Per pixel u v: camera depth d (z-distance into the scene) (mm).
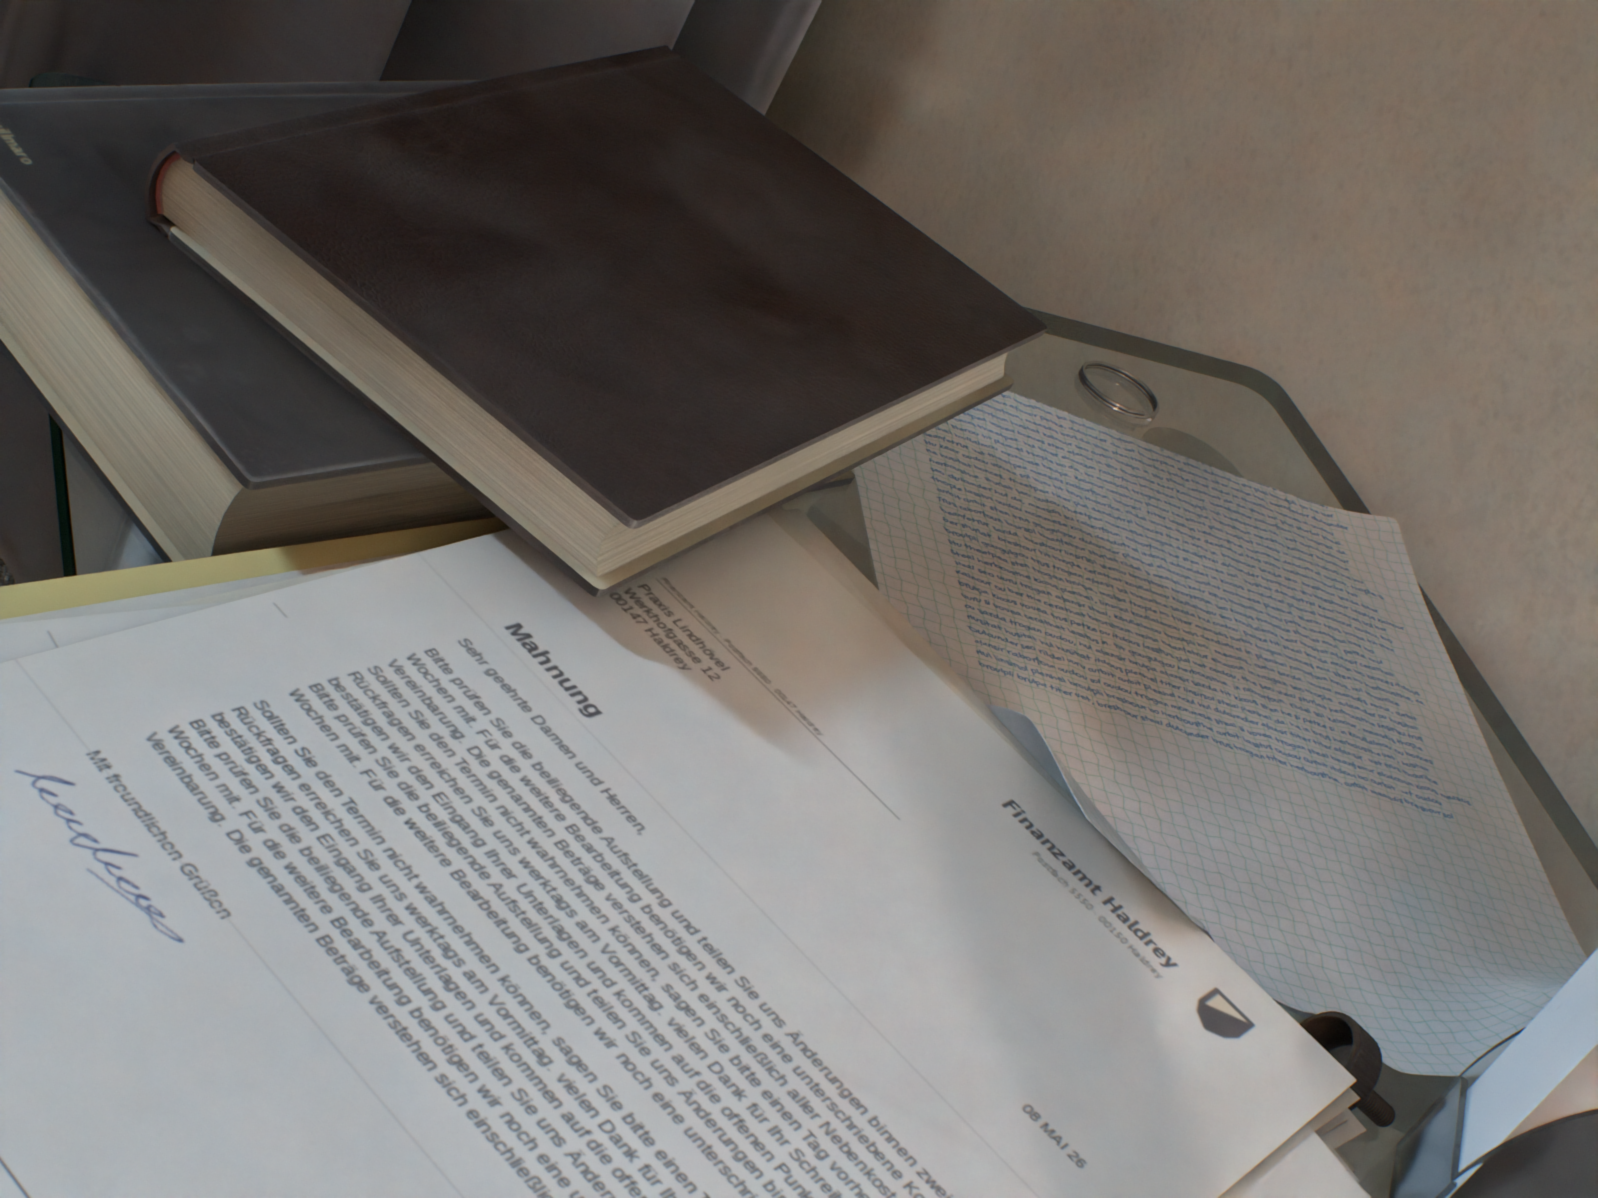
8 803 409
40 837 406
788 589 562
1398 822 659
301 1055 394
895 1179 429
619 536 519
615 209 609
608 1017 431
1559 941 647
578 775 479
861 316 621
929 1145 440
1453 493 830
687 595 543
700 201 633
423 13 1207
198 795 430
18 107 571
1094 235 1048
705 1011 442
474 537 538
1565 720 769
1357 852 637
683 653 525
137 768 428
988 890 506
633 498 509
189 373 516
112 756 428
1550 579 783
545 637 509
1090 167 1057
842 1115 436
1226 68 978
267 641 470
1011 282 1102
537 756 478
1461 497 826
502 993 424
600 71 672
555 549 519
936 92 1185
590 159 625
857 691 542
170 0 1240
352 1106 390
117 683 443
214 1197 364
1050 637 654
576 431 520
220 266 549
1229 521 756
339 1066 395
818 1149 427
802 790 506
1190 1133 473
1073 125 1074
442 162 590
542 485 518
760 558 567
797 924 472
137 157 576
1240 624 707
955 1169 438
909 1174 432
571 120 639
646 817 478
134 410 526
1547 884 668
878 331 619
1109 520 721
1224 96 977
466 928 433
